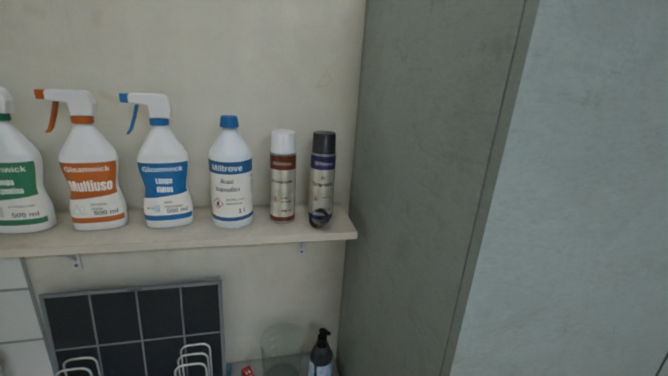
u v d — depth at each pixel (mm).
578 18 280
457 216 381
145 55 644
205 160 737
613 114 323
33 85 619
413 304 495
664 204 385
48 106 636
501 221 337
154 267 795
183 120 699
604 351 462
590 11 280
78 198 602
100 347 786
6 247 554
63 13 593
